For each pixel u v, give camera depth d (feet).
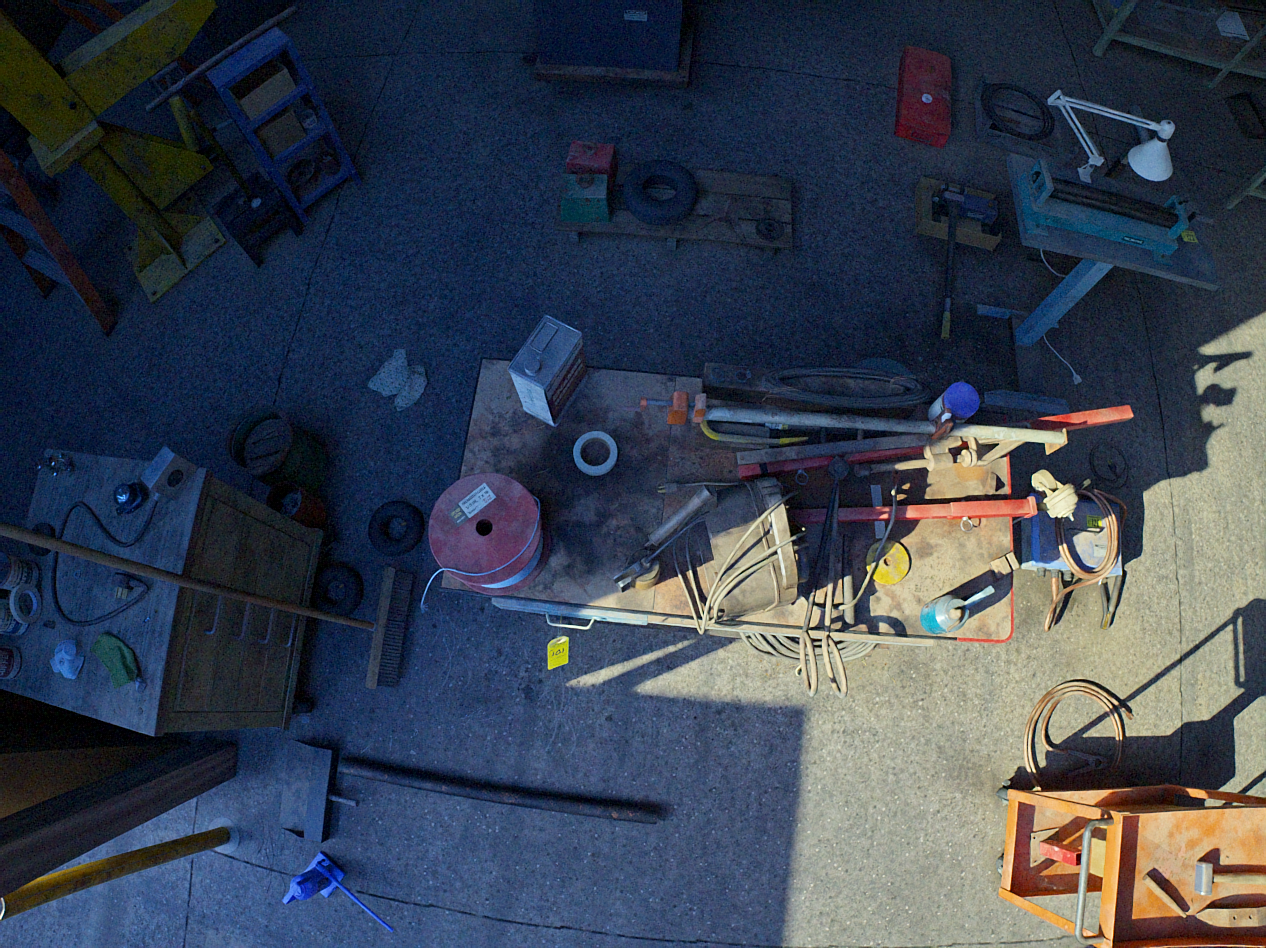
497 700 8.458
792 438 5.814
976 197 10.172
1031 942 7.469
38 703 6.613
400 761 8.227
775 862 7.889
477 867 7.866
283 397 9.624
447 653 8.619
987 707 8.390
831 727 8.356
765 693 8.484
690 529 5.704
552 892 7.789
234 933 7.494
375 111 11.207
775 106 11.167
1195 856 5.488
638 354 9.784
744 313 9.974
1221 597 8.737
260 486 9.240
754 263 10.221
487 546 5.155
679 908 7.736
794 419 5.635
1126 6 10.683
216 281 10.229
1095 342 9.913
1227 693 8.325
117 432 9.491
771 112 11.123
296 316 10.007
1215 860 5.465
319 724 8.338
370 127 11.094
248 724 6.916
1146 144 6.602
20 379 9.799
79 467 5.918
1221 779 7.973
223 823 7.909
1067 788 8.049
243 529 6.677
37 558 5.649
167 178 9.272
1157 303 10.161
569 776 8.200
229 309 10.069
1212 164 11.194
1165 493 9.205
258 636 7.088
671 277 10.144
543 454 5.976
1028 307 10.067
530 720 8.391
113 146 8.138
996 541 5.753
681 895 7.783
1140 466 9.326
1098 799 7.580
